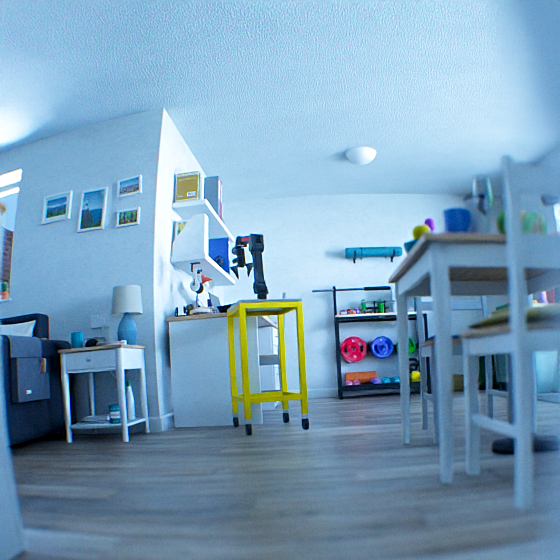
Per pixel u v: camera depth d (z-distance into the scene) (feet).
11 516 2.645
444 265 4.440
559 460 4.982
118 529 3.405
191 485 4.905
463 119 10.827
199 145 11.523
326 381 17.143
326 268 16.968
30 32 4.951
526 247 3.452
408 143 12.467
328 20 6.669
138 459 6.409
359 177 15.172
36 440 8.348
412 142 12.395
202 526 3.565
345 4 6.199
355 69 8.476
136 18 5.662
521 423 3.503
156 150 9.177
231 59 7.651
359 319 16.962
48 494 4.329
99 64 6.732
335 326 16.843
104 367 8.016
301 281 16.943
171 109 9.276
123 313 9.129
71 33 5.464
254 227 16.765
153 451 7.070
